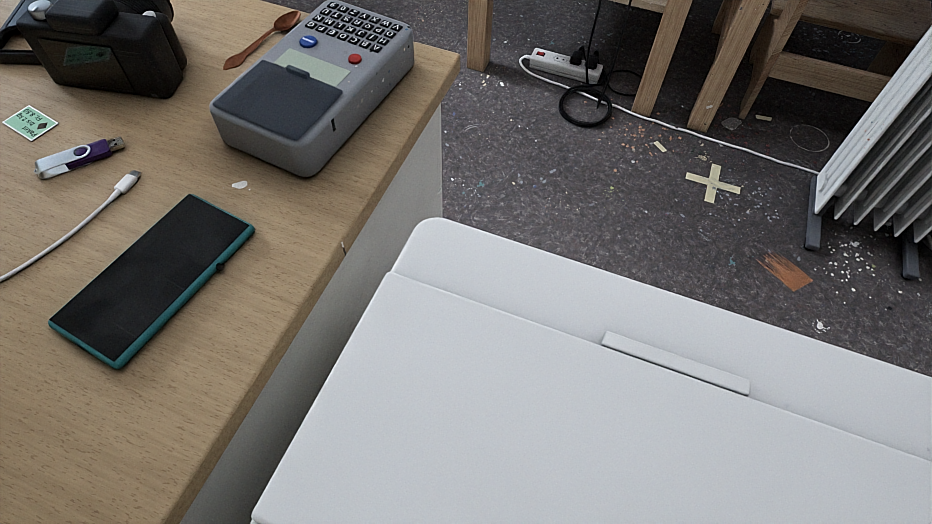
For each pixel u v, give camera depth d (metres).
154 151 0.569
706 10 1.994
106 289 0.468
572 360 0.401
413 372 0.393
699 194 1.534
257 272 0.495
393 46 0.591
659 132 1.659
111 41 0.556
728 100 1.741
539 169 1.570
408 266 0.453
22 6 0.673
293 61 0.573
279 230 0.519
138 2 0.603
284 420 0.547
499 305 0.436
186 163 0.561
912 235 1.409
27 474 0.400
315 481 0.353
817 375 0.410
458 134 1.637
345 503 0.346
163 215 0.526
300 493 0.349
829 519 0.347
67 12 0.541
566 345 0.407
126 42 0.554
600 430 0.374
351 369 0.393
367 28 0.603
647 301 0.441
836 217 1.391
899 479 0.361
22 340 0.455
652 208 1.504
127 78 0.591
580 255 1.417
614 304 0.439
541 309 0.435
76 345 0.454
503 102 1.714
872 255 1.436
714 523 0.345
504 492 0.352
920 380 0.410
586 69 1.686
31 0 0.680
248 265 0.498
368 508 0.345
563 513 0.346
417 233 0.471
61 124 0.586
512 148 1.611
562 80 1.775
